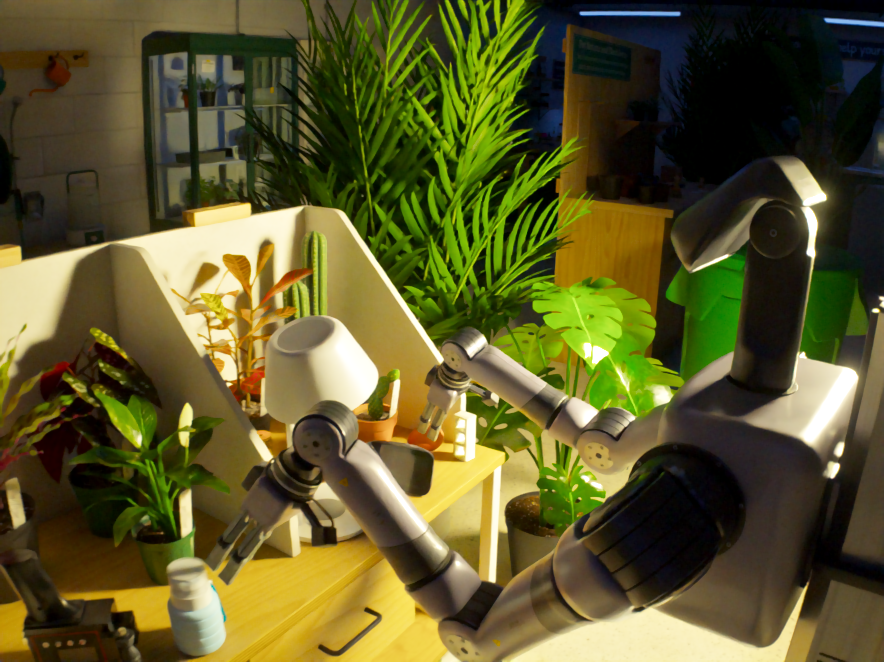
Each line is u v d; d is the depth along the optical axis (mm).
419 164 1758
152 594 1052
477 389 1396
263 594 1077
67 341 1203
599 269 3650
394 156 1786
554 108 7845
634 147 4448
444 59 6248
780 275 711
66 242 3520
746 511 660
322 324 1187
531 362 2187
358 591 1182
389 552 847
